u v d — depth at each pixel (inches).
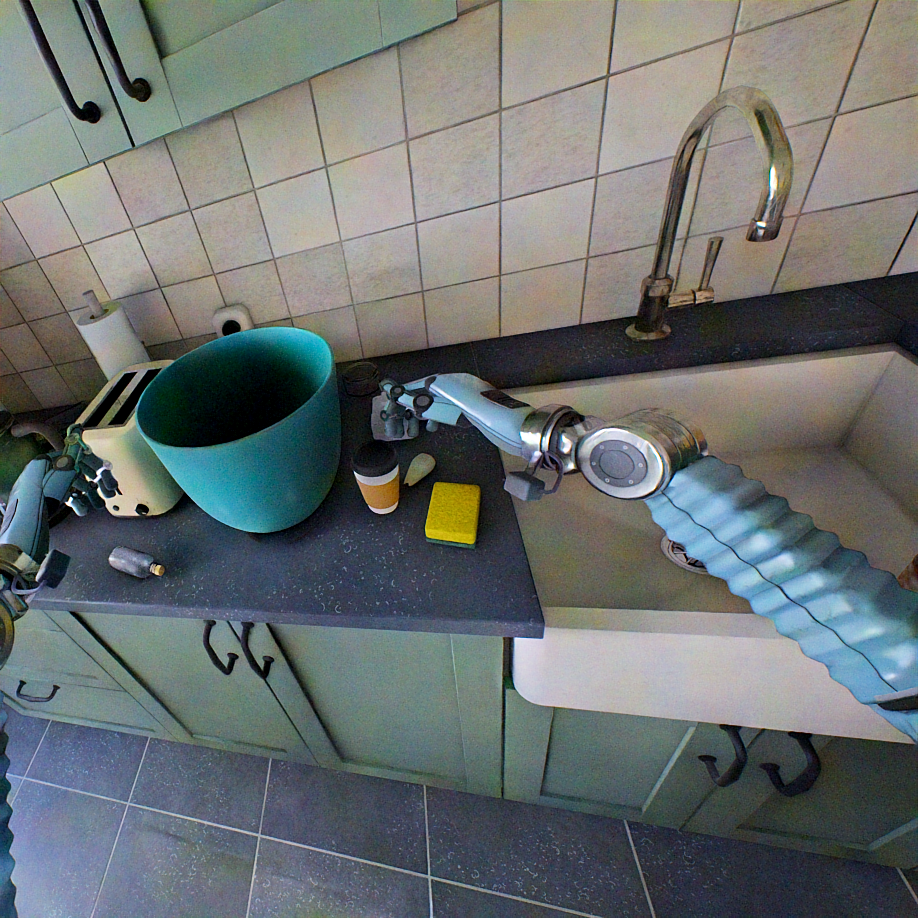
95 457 22.58
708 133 26.58
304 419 22.69
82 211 38.13
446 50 26.84
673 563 28.71
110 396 35.06
